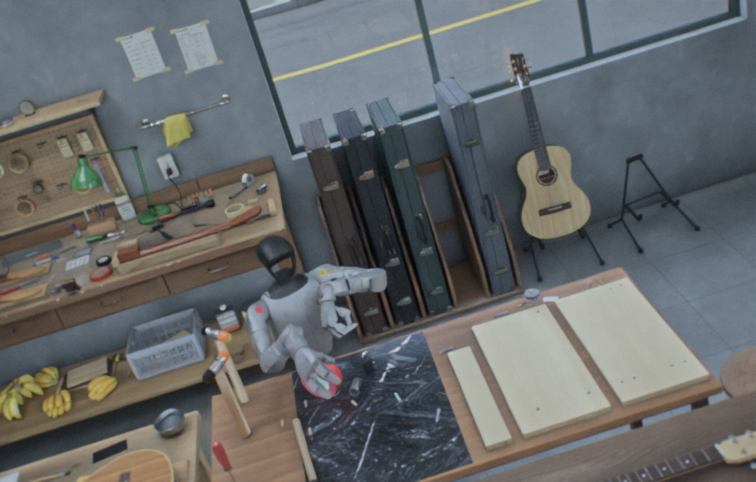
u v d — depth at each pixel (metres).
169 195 4.434
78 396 4.412
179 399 4.512
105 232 4.315
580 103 4.612
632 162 4.822
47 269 4.110
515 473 2.339
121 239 4.221
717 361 3.735
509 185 4.757
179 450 2.790
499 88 4.562
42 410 4.386
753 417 2.295
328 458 2.577
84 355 4.781
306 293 2.935
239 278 4.731
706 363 3.742
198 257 3.861
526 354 2.730
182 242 3.872
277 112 4.418
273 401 2.885
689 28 4.592
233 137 4.374
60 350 4.742
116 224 4.346
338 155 4.512
